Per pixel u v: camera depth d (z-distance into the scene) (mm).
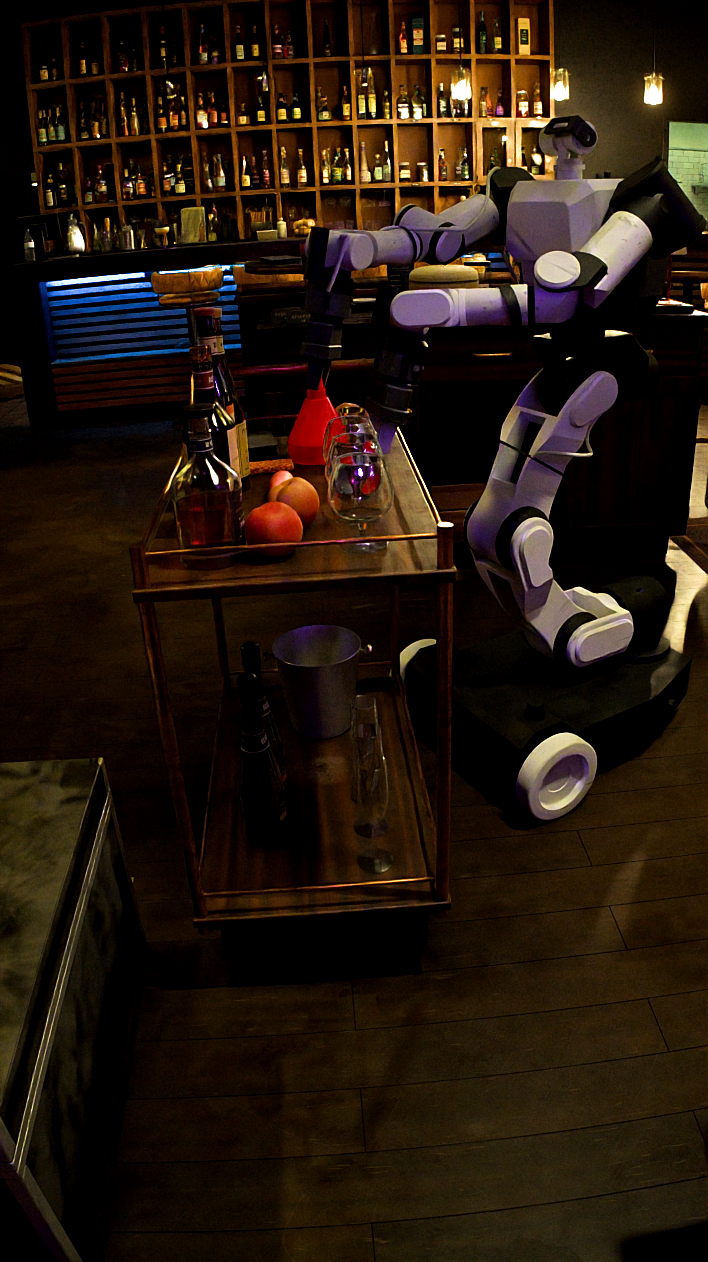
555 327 1507
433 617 2841
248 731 1515
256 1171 1204
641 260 1641
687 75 7097
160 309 5474
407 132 7231
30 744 2271
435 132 6953
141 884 1783
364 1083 1341
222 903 1470
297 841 1608
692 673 2443
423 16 6775
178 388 5537
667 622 2733
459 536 3167
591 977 1509
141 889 1770
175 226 5457
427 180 7163
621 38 6939
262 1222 1128
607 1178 1157
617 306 1678
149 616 1181
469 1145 1229
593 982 1498
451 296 1454
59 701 2466
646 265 1680
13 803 1298
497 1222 1111
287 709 2024
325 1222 1126
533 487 1818
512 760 1889
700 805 1920
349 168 7065
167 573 1206
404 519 1356
